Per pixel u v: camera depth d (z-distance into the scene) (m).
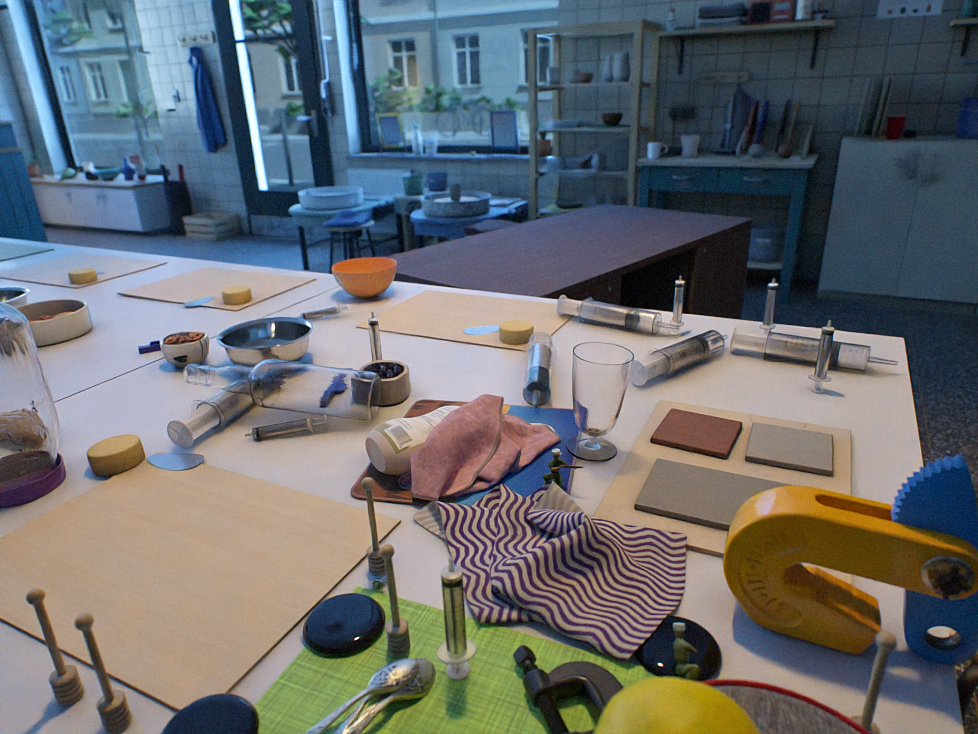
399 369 1.081
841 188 3.680
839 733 0.423
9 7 6.864
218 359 1.266
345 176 5.709
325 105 5.544
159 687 0.560
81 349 1.343
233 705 0.529
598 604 0.619
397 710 0.534
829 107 3.953
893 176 3.551
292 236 6.182
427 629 0.613
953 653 0.552
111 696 0.521
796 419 0.967
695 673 0.525
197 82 5.956
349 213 4.379
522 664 0.556
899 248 3.657
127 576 0.692
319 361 1.239
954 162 3.412
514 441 0.901
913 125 3.802
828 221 4.172
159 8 5.971
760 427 0.917
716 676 0.556
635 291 2.402
